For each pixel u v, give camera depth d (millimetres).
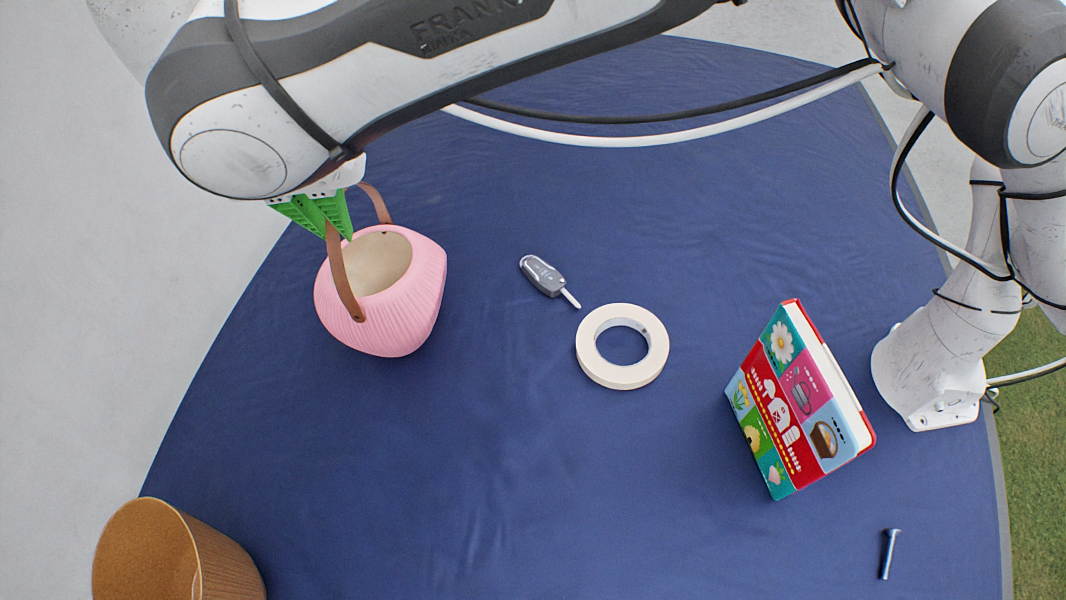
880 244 735
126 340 556
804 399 404
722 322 655
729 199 810
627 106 1009
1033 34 108
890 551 424
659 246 747
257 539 487
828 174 855
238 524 497
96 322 494
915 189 835
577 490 527
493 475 543
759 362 482
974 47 136
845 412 357
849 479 501
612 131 948
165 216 609
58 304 422
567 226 782
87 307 475
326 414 596
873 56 1199
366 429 582
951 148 1335
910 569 416
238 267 810
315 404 605
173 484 524
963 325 413
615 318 647
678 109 999
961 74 150
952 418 517
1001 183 330
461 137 961
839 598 414
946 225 1618
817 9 1148
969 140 170
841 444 354
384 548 489
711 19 1296
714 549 473
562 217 796
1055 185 215
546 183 852
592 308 681
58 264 415
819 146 915
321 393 615
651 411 582
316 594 451
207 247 719
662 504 510
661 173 858
